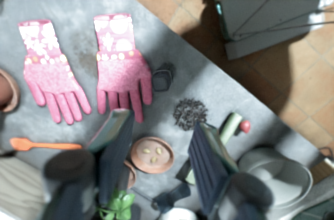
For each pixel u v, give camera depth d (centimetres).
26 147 43.6
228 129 33.6
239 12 80.2
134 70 31.7
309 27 85.2
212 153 7.1
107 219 29.9
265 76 112.5
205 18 101.6
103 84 33.6
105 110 37.2
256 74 112.6
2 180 41.6
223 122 36.1
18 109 40.1
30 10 30.4
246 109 34.4
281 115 123.2
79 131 41.1
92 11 29.4
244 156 38.2
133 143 41.0
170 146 40.3
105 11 29.2
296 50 104.0
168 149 40.2
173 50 30.9
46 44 31.6
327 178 38.2
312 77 109.8
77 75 34.9
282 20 79.8
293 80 111.8
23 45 33.3
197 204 48.2
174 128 38.0
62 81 34.2
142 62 31.1
